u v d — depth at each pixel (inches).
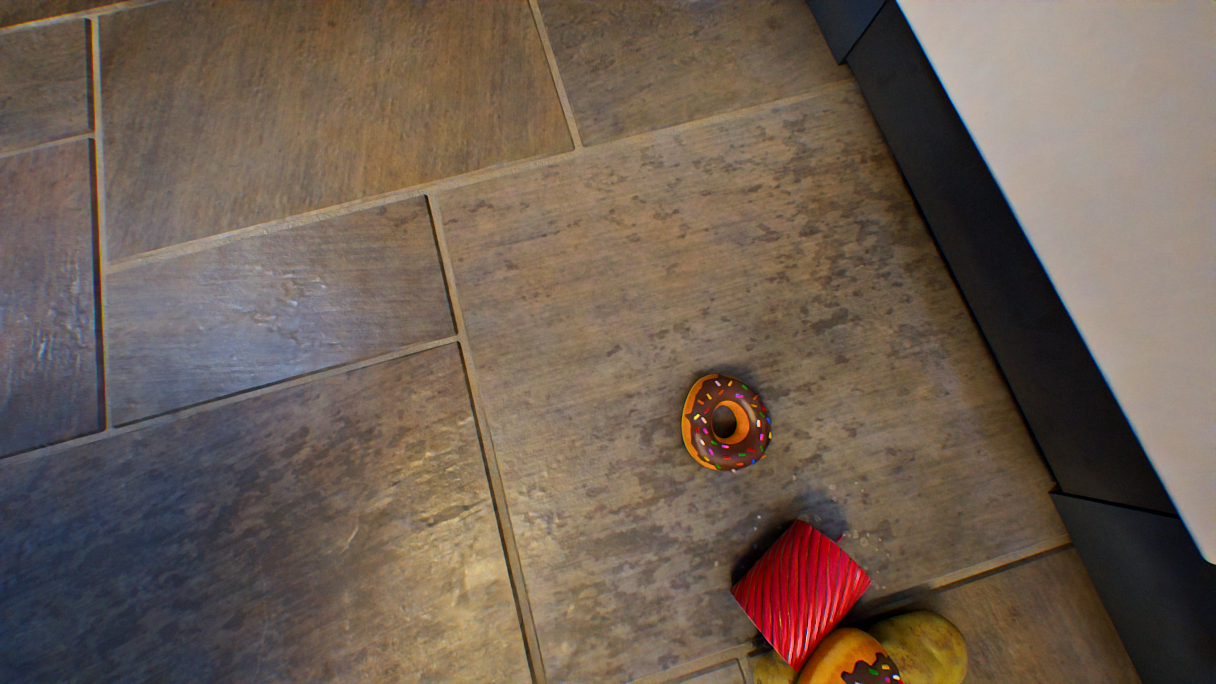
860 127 16.03
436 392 13.74
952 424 13.62
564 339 14.15
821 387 13.85
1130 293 8.38
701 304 14.45
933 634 11.07
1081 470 12.03
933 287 14.64
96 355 13.91
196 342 14.04
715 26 17.01
